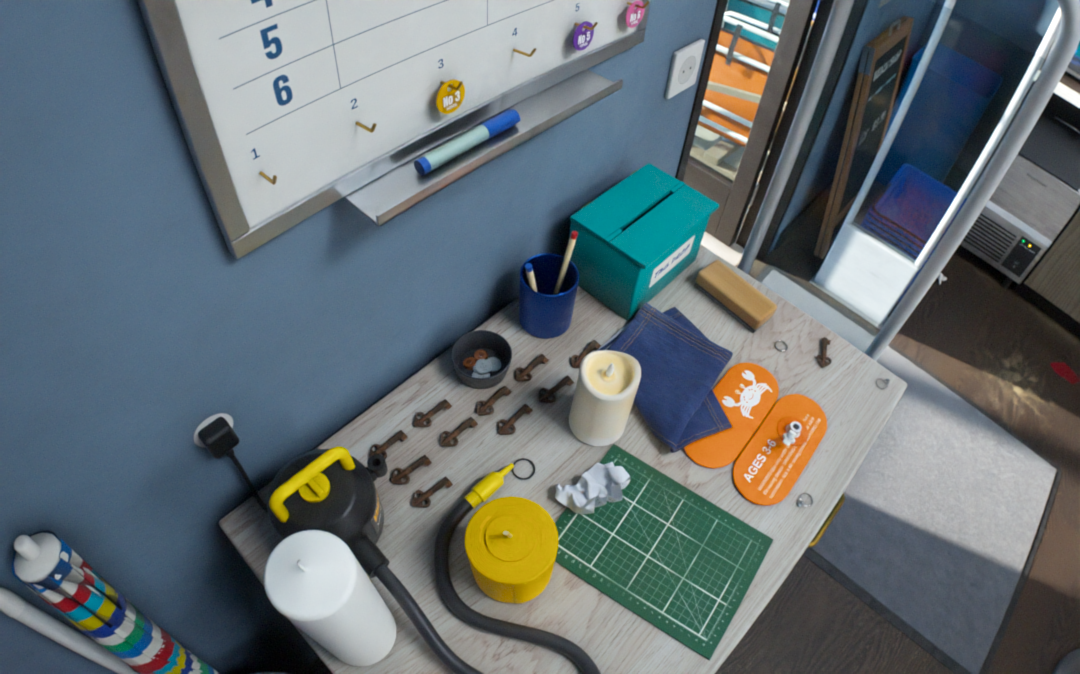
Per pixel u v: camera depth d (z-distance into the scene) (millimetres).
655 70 915
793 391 881
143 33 378
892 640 1436
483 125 646
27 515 519
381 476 739
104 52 365
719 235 2345
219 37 411
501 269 931
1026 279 2138
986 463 1756
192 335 571
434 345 917
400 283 771
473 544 636
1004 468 1742
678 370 885
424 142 632
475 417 849
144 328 522
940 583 1519
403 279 771
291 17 444
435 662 647
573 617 683
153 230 476
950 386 1956
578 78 746
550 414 854
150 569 712
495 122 650
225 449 662
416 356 898
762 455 810
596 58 760
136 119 412
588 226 901
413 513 760
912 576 1538
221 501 749
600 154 945
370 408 853
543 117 688
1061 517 1626
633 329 931
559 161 873
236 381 652
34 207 386
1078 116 1791
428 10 536
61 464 524
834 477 793
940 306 2194
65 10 328
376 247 700
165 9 366
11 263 393
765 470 795
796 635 1463
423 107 607
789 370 905
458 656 638
